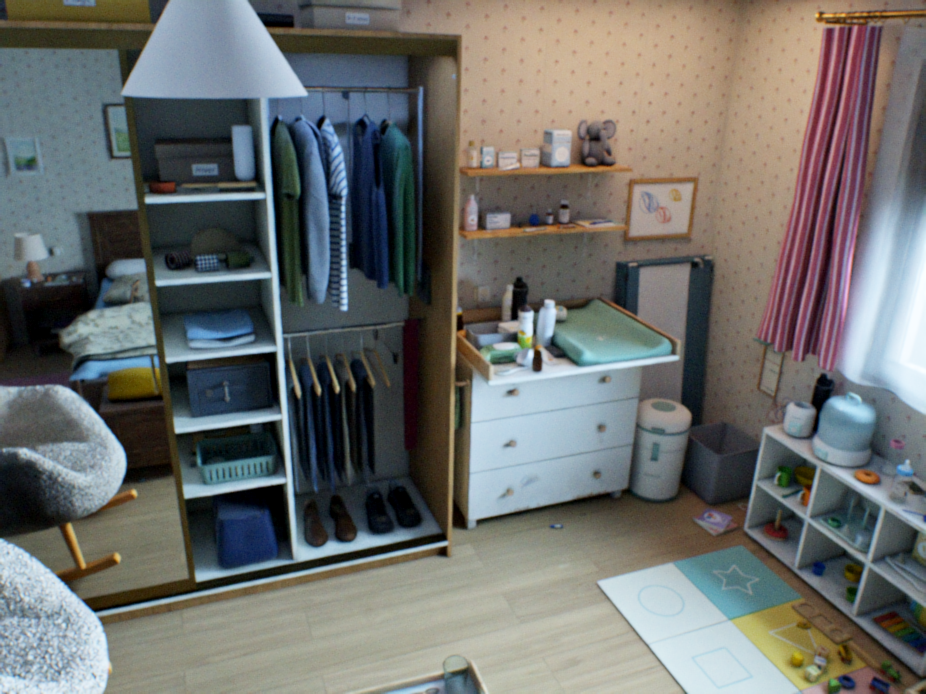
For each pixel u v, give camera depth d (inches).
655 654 110.58
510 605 120.16
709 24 140.37
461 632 114.13
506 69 129.14
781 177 137.79
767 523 138.74
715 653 110.68
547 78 132.44
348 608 118.45
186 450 125.37
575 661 109.06
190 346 107.01
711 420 165.02
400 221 110.45
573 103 135.96
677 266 152.88
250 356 114.74
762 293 145.86
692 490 153.68
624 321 139.21
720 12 140.32
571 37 131.37
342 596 121.08
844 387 129.32
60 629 87.69
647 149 145.03
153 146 112.51
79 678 81.18
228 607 117.75
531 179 138.26
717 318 159.42
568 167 134.77
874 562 113.20
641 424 145.90
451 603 120.25
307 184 103.72
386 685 80.10
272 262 105.05
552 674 106.60
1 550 89.75
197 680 103.56
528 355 121.39
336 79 118.82
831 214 118.79
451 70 103.71
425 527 133.95
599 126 134.59
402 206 109.78
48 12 86.89
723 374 159.54
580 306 150.82
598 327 139.13
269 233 103.48
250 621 114.97
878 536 111.48
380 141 108.58
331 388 128.41
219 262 110.09
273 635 112.32
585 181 142.54
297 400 125.57
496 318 144.64
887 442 122.06
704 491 149.95
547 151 132.80
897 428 119.96
